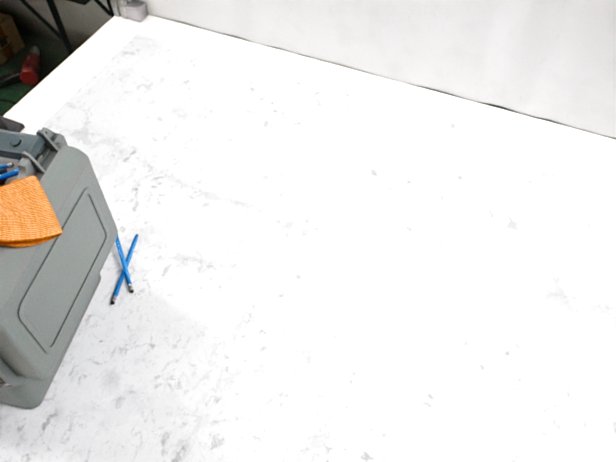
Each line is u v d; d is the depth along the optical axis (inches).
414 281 39.68
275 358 36.42
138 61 54.57
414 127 48.76
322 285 39.58
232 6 54.43
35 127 49.48
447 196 44.19
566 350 36.50
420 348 36.70
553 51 44.52
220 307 38.65
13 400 33.47
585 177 45.17
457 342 36.92
